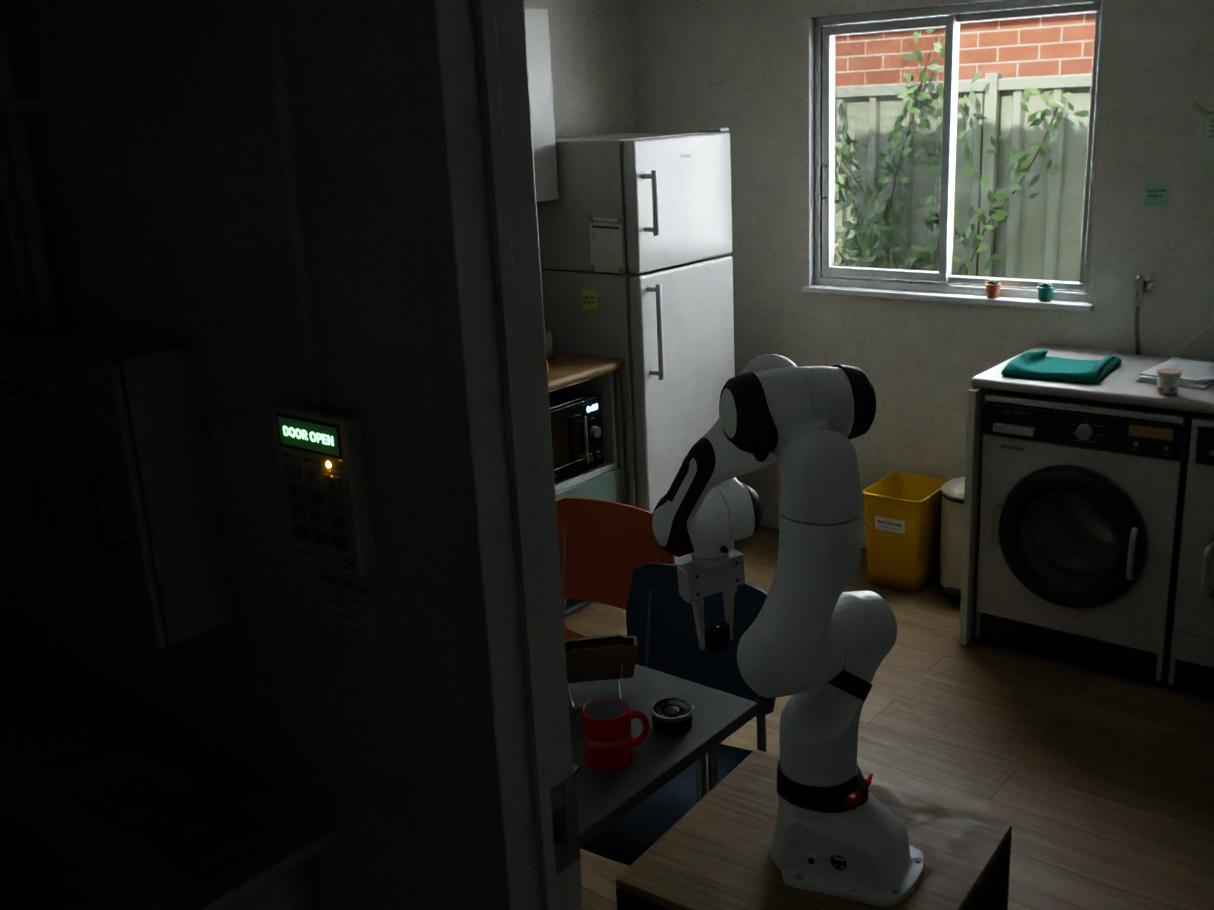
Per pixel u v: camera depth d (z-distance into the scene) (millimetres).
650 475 4453
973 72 6950
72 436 1483
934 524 4499
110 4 1395
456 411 1178
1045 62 6685
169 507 1462
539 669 1290
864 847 1663
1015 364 3814
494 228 1150
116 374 1385
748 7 4663
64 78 1500
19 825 2265
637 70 5063
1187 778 3210
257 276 1346
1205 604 3543
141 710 1791
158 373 1425
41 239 1579
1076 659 3846
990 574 3958
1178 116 3805
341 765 1490
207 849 1486
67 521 1552
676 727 2075
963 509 4289
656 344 4367
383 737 1416
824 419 1609
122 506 1446
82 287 1602
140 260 1493
